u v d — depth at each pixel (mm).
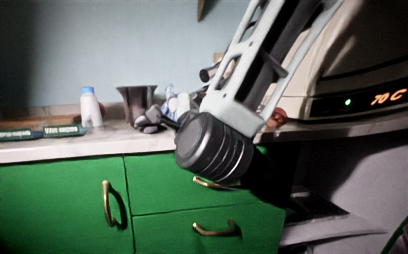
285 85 255
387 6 475
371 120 549
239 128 272
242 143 272
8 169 444
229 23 766
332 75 503
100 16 702
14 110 756
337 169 874
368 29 482
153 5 712
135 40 743
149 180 504
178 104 391
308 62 518
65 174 468
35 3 679
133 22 721
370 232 744
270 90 669
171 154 486
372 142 756
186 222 569
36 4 680
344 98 539
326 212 834
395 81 566
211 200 553
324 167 936
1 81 735
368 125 510
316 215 818
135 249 603
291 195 958
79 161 462
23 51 712
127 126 623
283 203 593
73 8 688
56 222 511
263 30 225
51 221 508
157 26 736
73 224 520
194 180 518
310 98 526
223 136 259
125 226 545
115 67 769
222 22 761
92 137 484
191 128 277
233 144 264
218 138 254
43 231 515
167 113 469
